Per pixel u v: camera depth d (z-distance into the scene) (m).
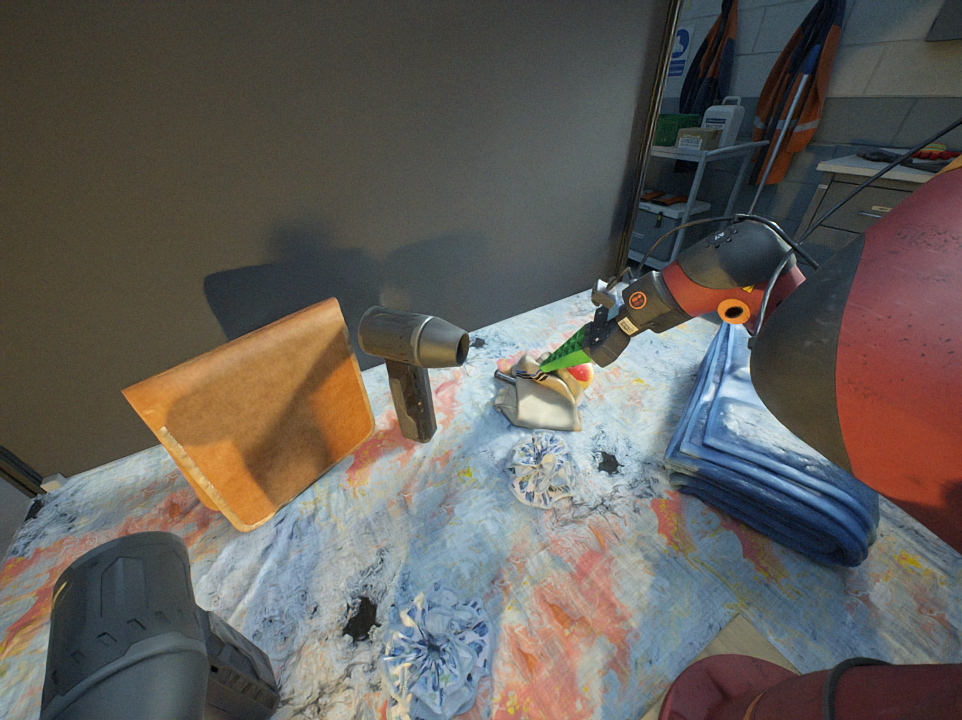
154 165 0.468
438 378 0.762
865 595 0.418
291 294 0.635
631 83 0.779
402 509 0.528
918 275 0.203
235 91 0.472
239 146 0.501
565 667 0.378
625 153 0.868
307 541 0.496
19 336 0.482
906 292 0.202
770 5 2.171
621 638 0.395
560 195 0.831
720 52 2.382
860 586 0.425
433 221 0.703
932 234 0.212
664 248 2.613
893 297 0.204
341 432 0.579
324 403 0.531
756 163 2.313
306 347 0.476
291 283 0.626
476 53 0.595
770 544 0.467
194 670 0.220
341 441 0.586
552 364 0.654
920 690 0.182
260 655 0.369
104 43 0.400
